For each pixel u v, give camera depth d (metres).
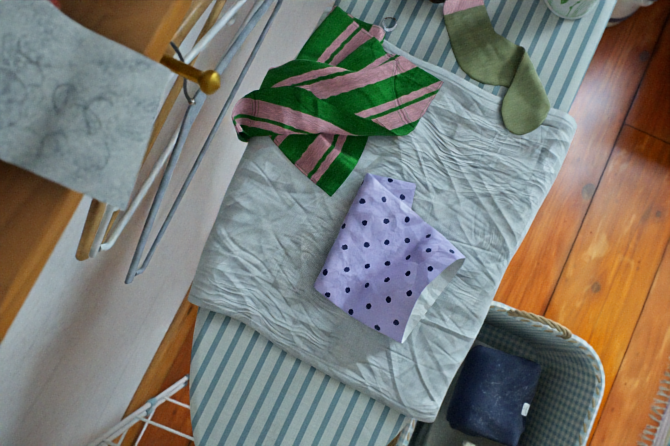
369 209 0.596
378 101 0.630
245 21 0.579
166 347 1.286
